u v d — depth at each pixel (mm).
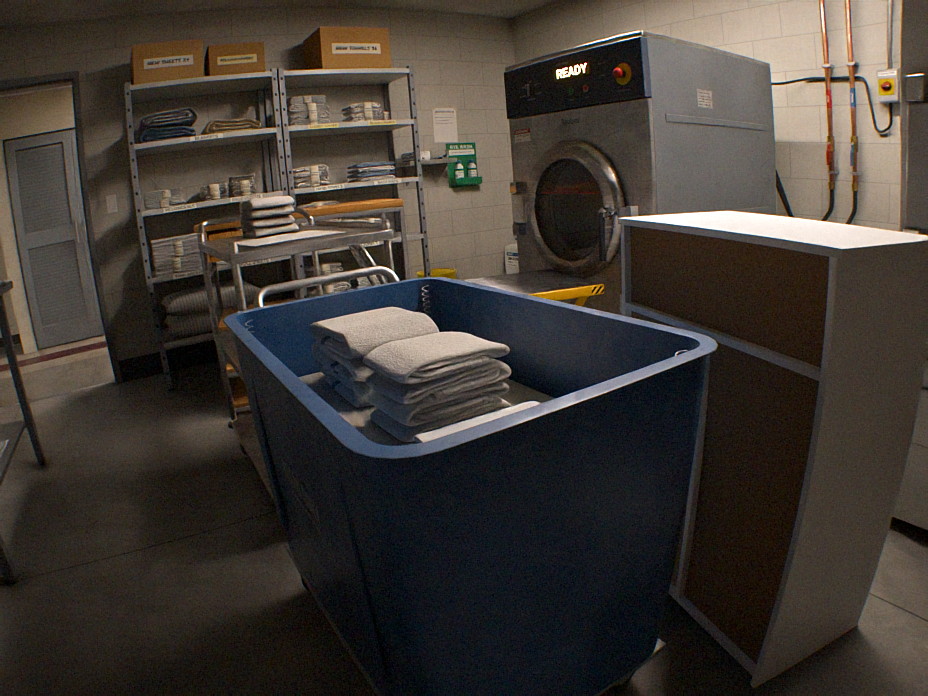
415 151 3871
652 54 1954
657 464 835
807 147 2708
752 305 996
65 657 1195
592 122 2251
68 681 1118
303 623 1396
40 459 2324
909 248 814
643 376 745
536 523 722
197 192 3589
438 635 690
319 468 840
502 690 787
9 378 3855
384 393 1032
